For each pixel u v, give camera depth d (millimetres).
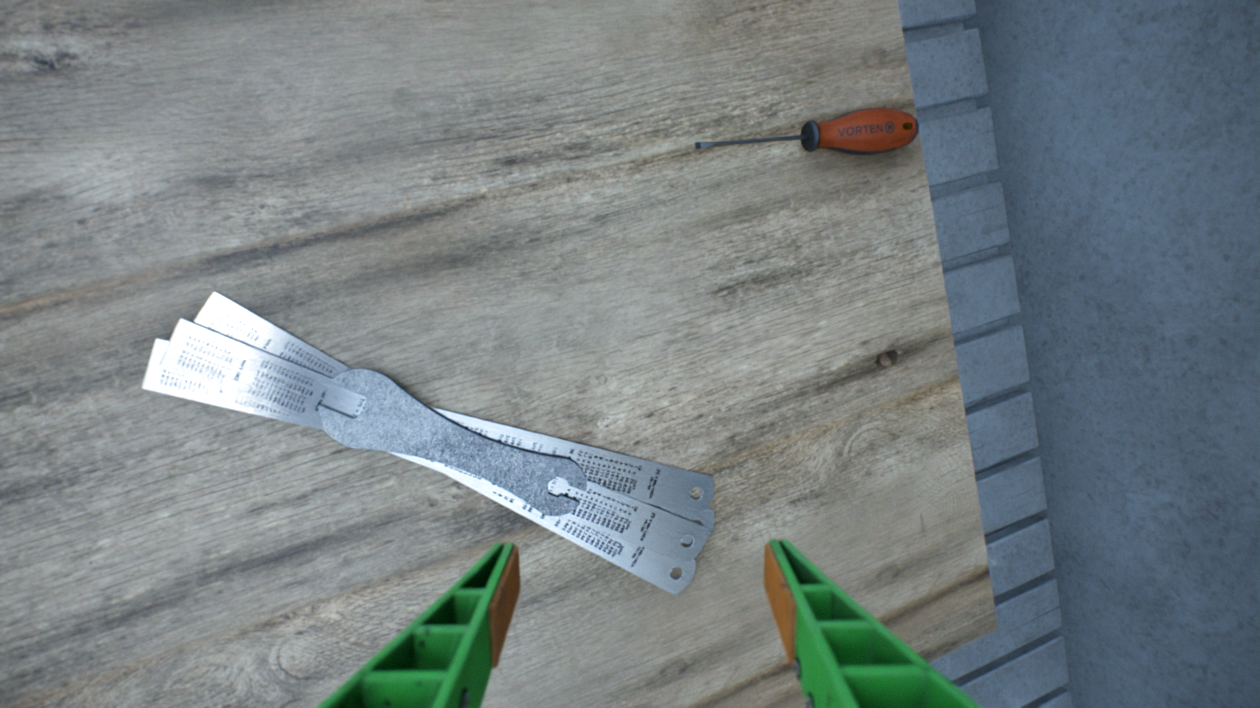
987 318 469
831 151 421
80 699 337
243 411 340
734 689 444
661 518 412
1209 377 450
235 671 357
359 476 363
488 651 121
